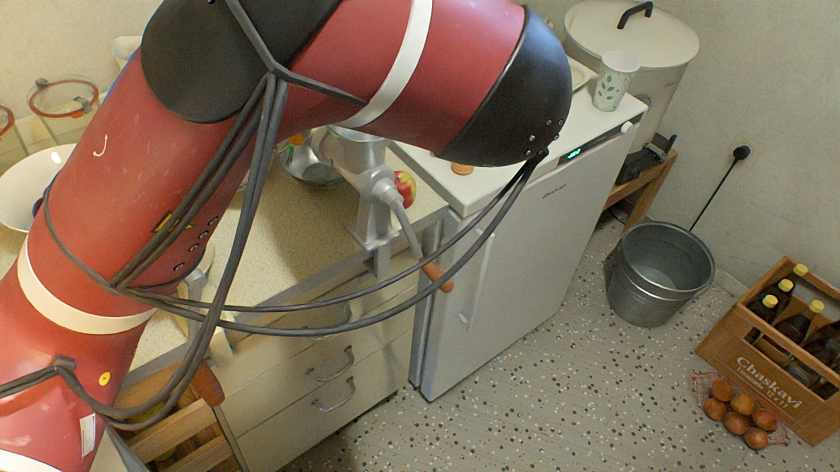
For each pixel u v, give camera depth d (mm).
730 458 1643
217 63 256
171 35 268
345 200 1024
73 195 337
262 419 1227
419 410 1681
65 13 984
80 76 1065
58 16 980
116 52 1016
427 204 1030
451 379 1634
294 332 376
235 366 1033
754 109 1699
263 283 895
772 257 1860
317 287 1035
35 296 400
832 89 1514
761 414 1621
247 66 253
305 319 1079
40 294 395
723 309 1990
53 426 420
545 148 378
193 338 731
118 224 329
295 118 277
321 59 257
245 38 249
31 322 419
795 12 1505
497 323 1571
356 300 1153
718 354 1792
